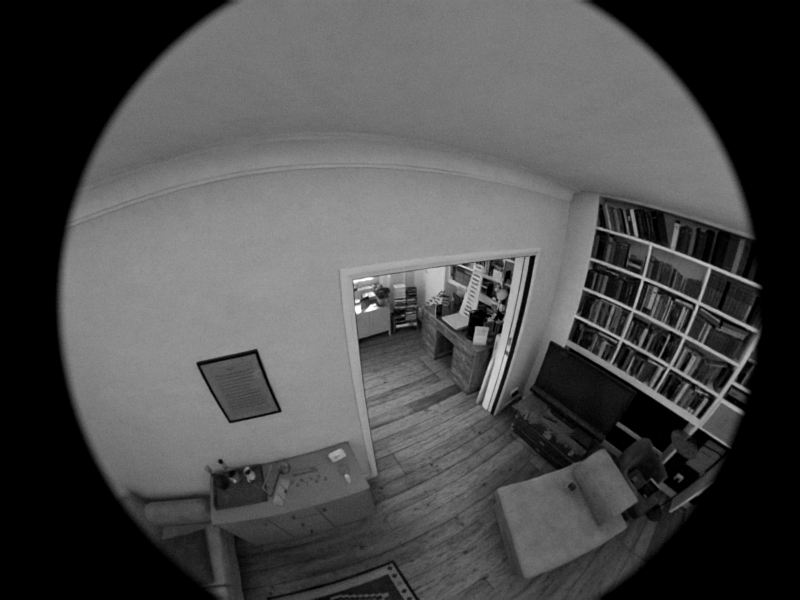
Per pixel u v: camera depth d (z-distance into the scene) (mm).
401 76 362
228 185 730
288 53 223
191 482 1018
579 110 366
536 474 1913
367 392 3153
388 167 1037
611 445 1913
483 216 1455
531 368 2803
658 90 157
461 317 3417
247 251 880
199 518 891
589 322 2025
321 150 836
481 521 1534
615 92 229
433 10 156
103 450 558
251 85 290
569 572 863
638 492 1071
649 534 840
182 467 955
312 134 724
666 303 1270
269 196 843
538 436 2141
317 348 1229
